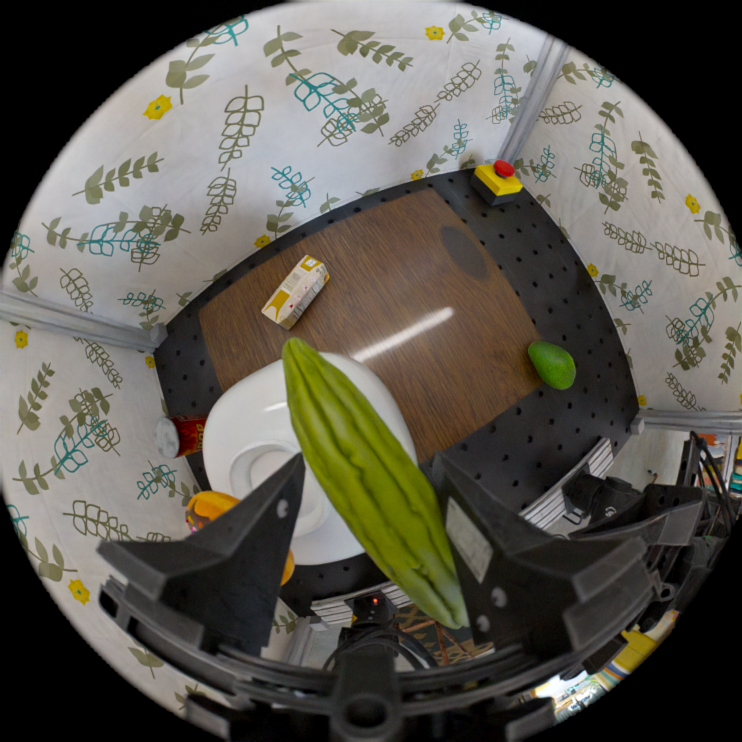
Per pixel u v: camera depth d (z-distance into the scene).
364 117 0.181
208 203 0.203
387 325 0.334
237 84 0.066
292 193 0.272
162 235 0.193
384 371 0.331
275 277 0.345
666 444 0.988
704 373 0.108
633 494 0.154
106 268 0.152
